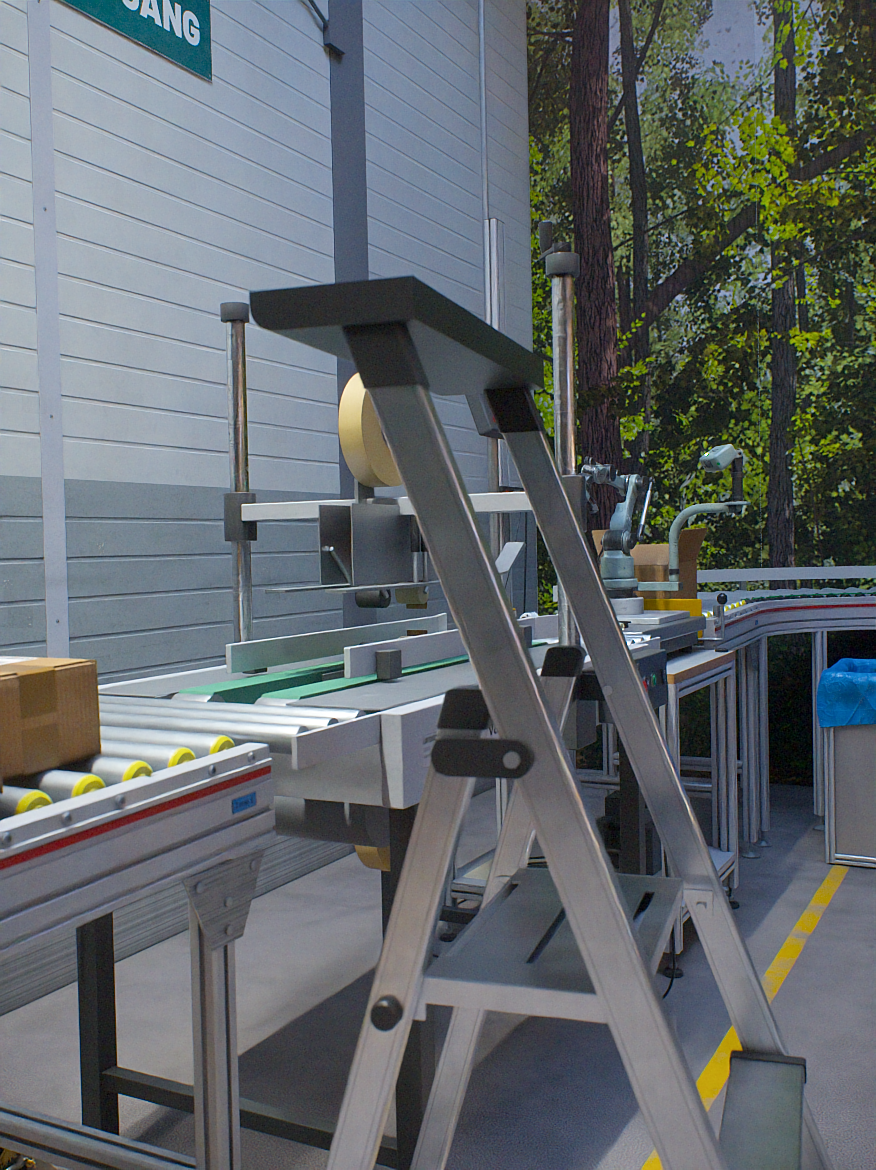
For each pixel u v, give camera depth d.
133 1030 2.547
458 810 1.041
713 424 5.032
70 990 2.788
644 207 5.145
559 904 1.294
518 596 5.259
